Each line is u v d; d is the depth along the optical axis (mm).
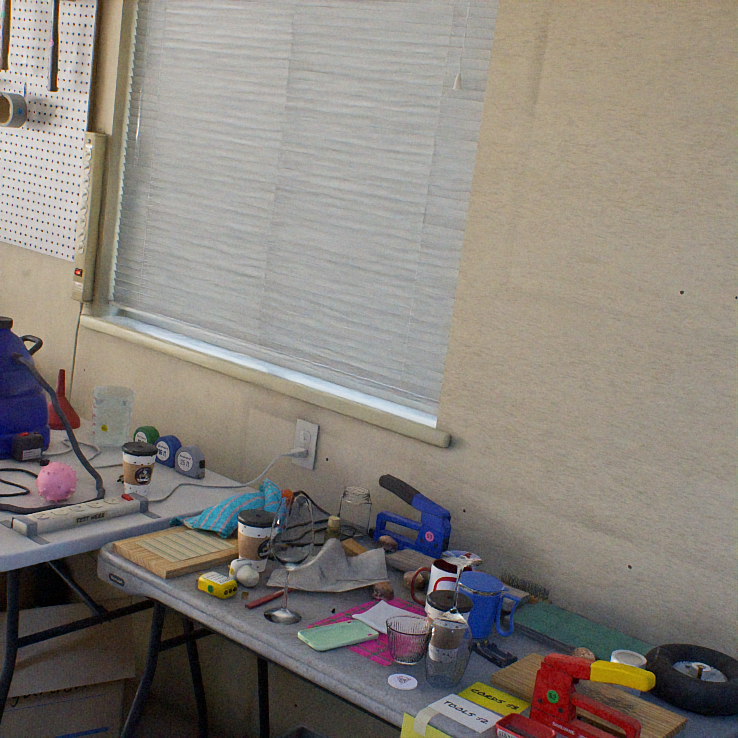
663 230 2313
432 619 2127
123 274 3395
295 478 2983
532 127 2474
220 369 3083
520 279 2524
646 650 2261
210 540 2519
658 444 2359
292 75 2937
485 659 2178
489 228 2562
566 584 2518
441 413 2684
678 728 1990
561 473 2503
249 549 2413
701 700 2053
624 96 2340
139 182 3314
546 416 2513
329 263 2913
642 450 2382
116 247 3413
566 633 2290
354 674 2053
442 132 2672
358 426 2840
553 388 2497
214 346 3237
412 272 2756
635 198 2344
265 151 3014
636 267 2355
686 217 2282
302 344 2990
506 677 2075
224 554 2456
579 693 1938
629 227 2357
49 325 3560
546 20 2433
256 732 3151
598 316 2417
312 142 2915
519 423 2557
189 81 3166
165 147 3237
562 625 2324
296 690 3045
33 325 3609
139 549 2423
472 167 2631
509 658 2159
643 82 2313
